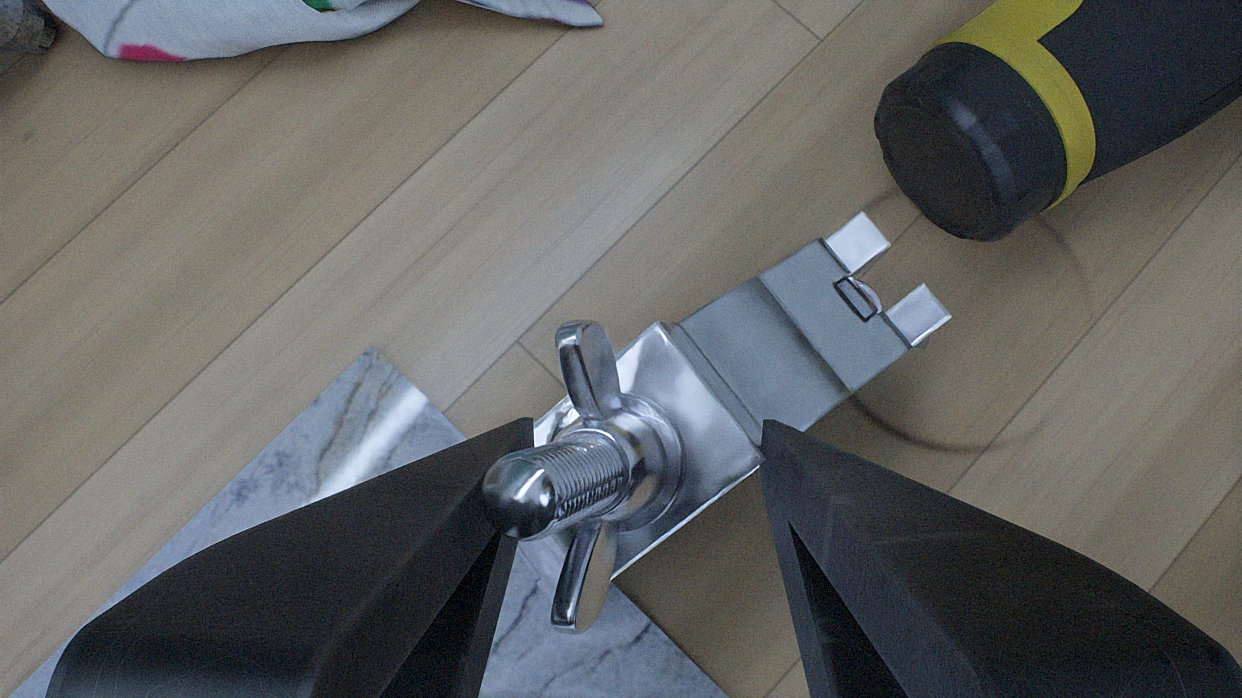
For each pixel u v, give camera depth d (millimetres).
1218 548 213
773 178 231
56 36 238
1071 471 216
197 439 217
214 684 71
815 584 122
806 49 238
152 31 223
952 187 200
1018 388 220
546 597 209
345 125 233
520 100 234
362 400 217
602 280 225
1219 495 215
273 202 229
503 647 206
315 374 220
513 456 109
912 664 84
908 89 192
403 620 90
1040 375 221
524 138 232
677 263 226
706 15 239
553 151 232
